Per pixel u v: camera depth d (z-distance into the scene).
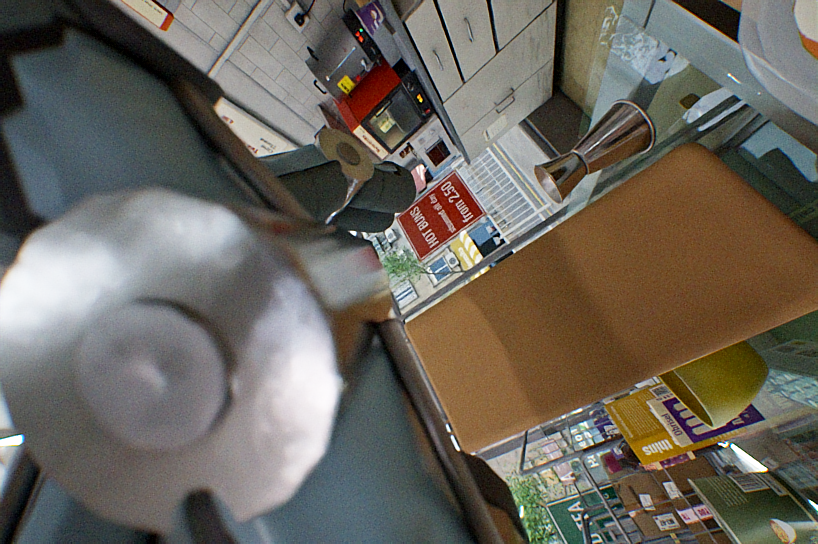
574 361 0.184
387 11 1.059
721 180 0.162
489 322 0.211
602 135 0.207
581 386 0.180
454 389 0.217
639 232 0.177
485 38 1.354
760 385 0.243
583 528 1.497
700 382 0.245
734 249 0.157
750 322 0.149
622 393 1.517
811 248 0.143
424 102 1.674
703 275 0.161
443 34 1.239
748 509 0.362
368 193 0.072
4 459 0.926
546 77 1.793
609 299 0.179
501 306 0.209
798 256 0.145
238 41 1.289
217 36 1.253
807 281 0.142
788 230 0.147
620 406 0.492
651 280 0.171
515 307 0.204
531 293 0.201
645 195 0.177
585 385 0.179
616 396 1.521
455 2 1.150
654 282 0.170
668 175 0.173
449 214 2.399
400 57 1.450
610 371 0.174
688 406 0.299
